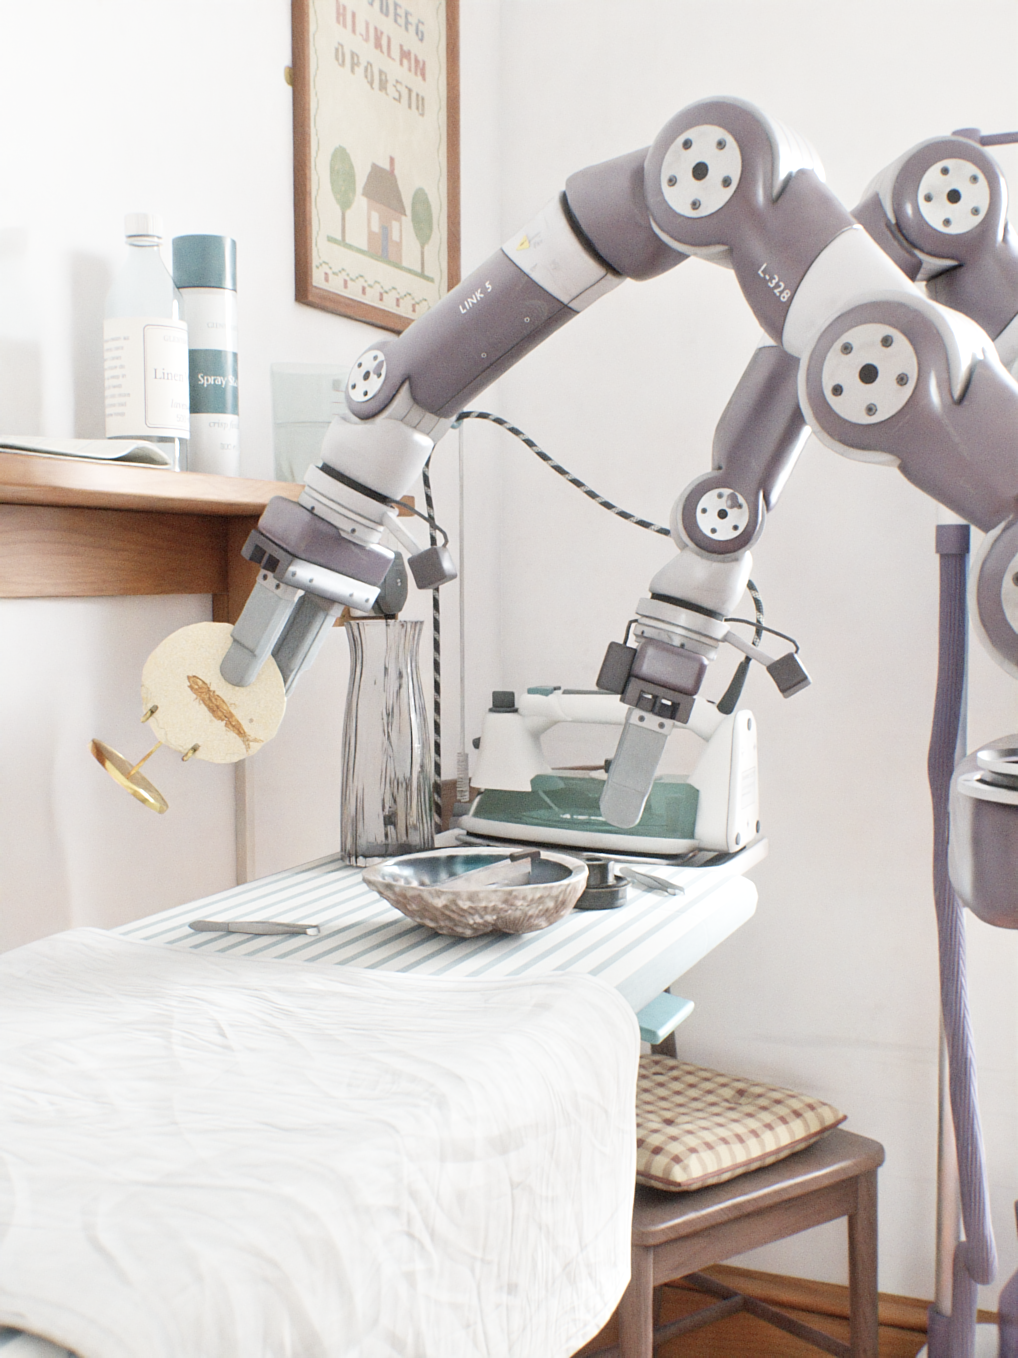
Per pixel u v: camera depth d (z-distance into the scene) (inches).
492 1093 29.25
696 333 81.72
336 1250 23.68
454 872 44.31
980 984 78.33
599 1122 32.68
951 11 75.62
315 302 66.03
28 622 50.79
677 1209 63.59
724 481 44.29
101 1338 19.61
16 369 49.93
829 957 81.27
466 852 44.37
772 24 79.04
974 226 43.76
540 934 41.98
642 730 44.31
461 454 61.61
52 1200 23.95
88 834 53.94
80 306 52.79
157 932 42.42
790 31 78.71
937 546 64.73
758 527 44.47
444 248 78.55
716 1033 83.99
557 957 39.44
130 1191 24.20
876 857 79.93
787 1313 82.73
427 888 39.61
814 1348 82.18
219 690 44.41
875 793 79.72
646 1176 64.39
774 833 81.96
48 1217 23.26
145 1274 20.82
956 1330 65.41
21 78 49.79
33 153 50.41
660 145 36.69
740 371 80.94
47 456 41.60
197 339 53.03
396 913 44.67
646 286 82.61
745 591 81.66
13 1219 23.19
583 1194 32.38
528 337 40.52
